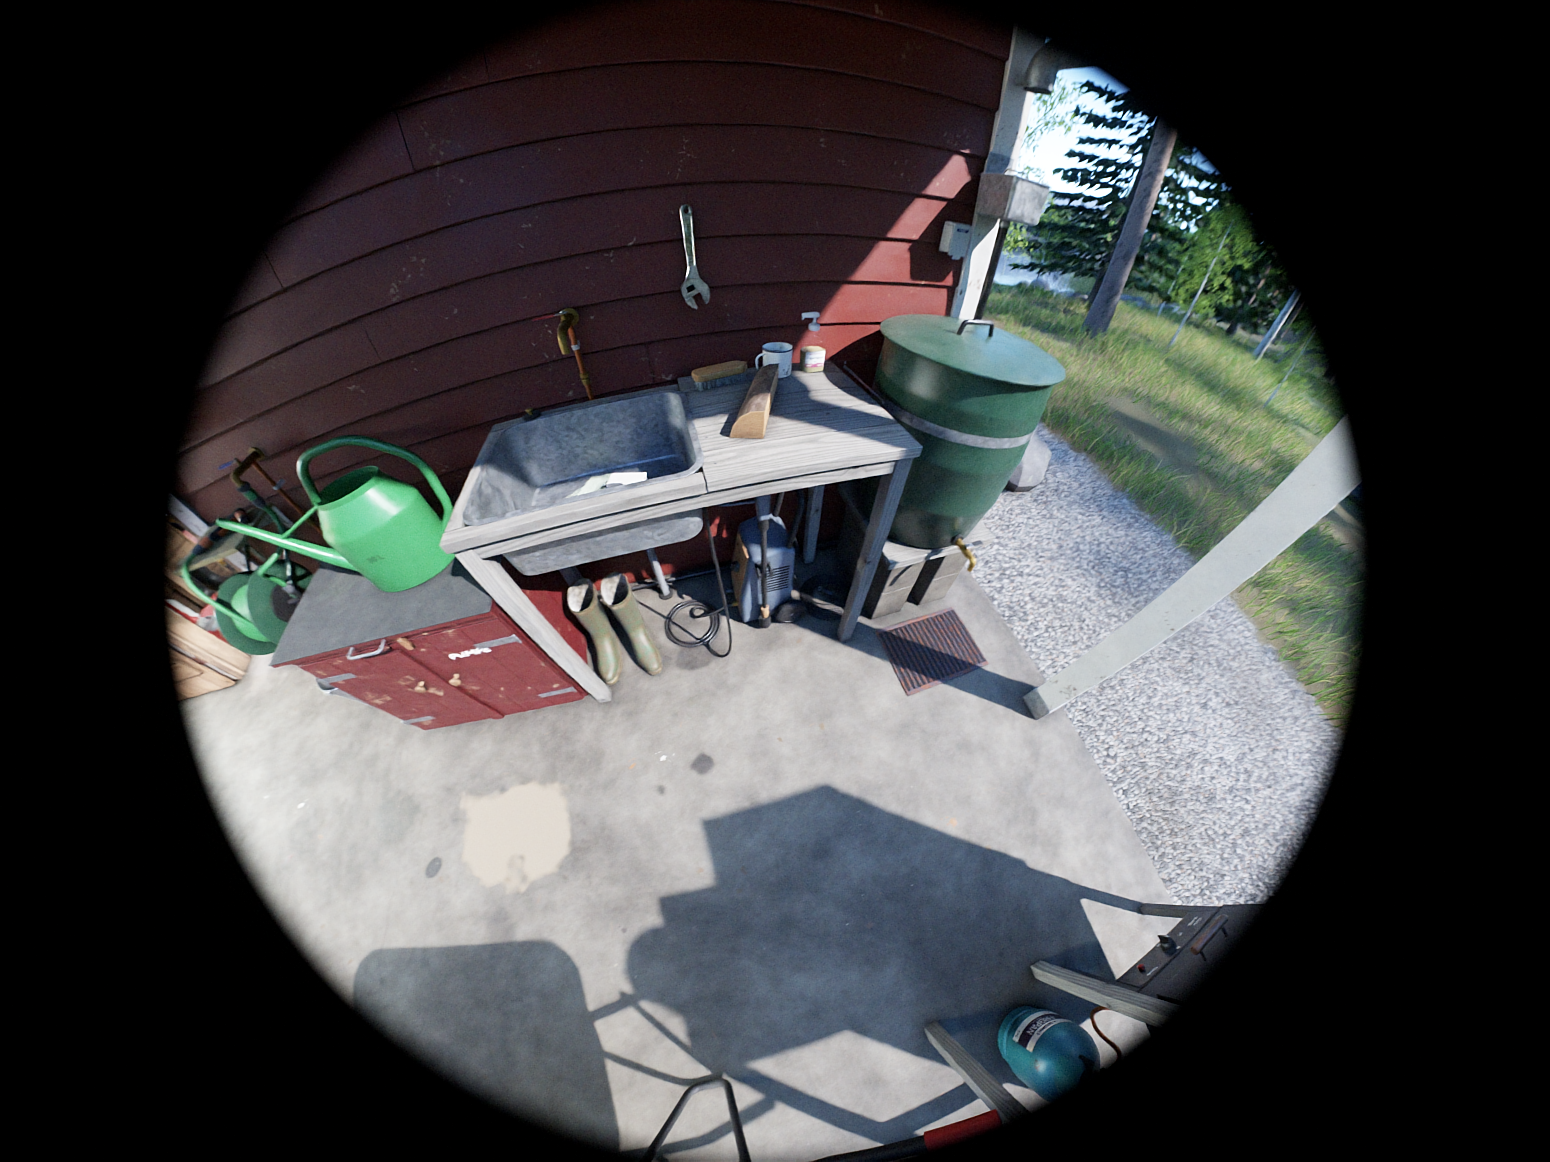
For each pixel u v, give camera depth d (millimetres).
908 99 585
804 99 565
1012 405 771
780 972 796
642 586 1621
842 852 1006
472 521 635
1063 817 1009
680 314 895
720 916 893
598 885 929
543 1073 580
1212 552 597
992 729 1229
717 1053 656
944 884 925
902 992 745
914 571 1332
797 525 1163
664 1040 672
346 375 678
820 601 1603
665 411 984
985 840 996
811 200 747
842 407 890
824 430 812
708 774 1162
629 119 527
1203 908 597
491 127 458
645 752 1203
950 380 777
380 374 723
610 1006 718
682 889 938
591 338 870
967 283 985
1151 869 852
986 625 1512
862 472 803
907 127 634
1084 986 555
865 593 1226
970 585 1650
